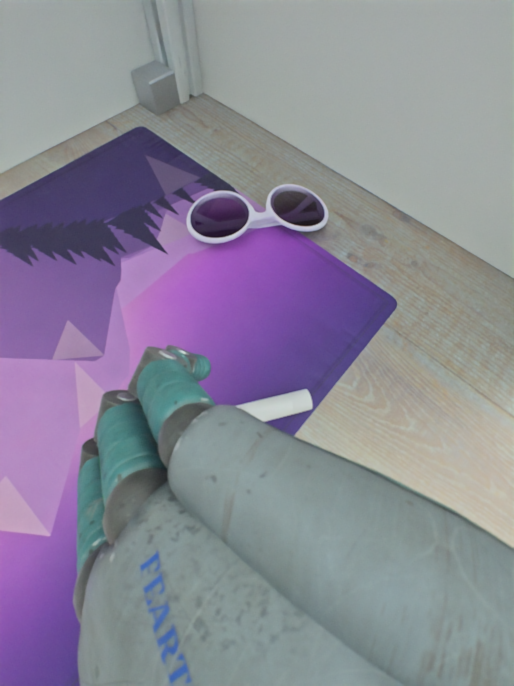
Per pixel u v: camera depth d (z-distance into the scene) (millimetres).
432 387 241
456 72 217
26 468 200
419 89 239
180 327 248
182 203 307
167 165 329
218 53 339
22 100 292
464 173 258
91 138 347
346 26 242
